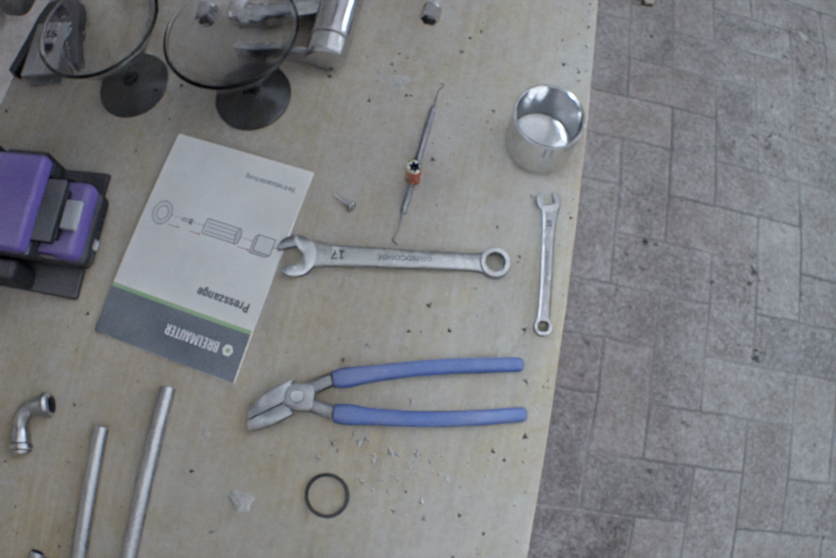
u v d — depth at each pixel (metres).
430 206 0.618
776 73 1.607
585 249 1.457
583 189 1.496
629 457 1.339
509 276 0.602
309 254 0.593
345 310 0.590
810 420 1.364
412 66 0.658
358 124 0.639
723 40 1.627
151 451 0.538
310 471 0.552
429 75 0.656
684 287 1.440
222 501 0.543
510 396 0.574
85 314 0.582
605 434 1.351
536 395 0.574
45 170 0.533
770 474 1.332
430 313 0.592
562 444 1.344
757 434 1.355
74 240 0.548
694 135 1.544
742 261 1.461
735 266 1.457
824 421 1.364
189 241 0.599
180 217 0.605
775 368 1.395
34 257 0.536
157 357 0.574
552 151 0.577
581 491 1.319
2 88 0.726
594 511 1.308
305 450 0.557
